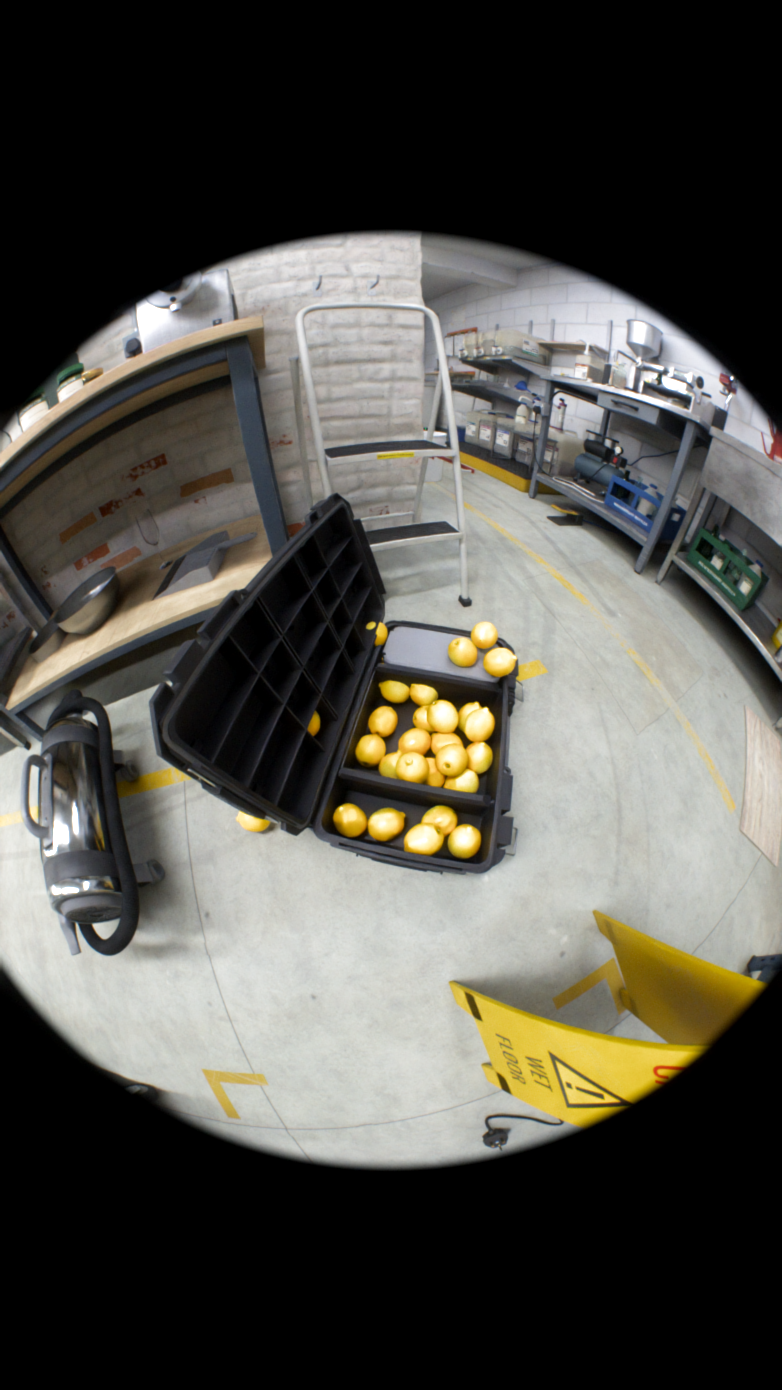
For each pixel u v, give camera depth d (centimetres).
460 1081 26.1
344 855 56.2
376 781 52.7
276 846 56.9
